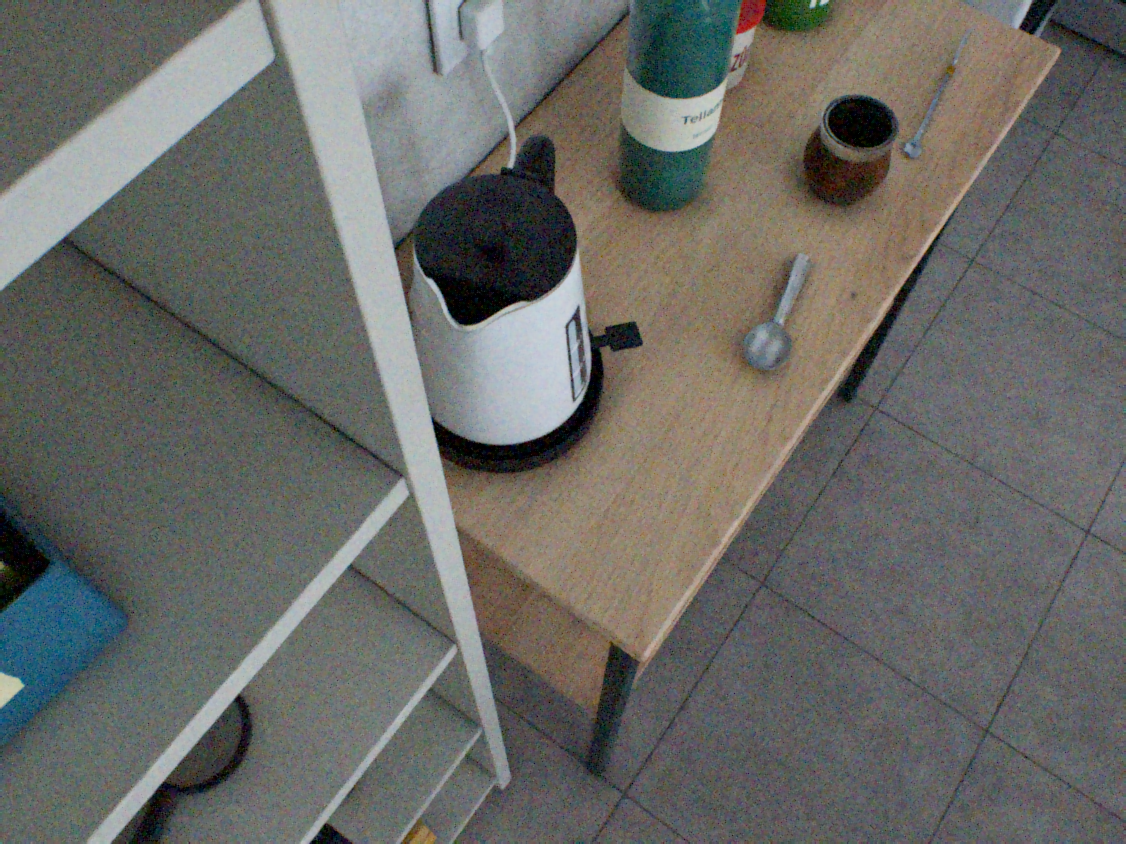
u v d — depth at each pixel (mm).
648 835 1508
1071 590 1691
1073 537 1734
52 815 448
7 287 575
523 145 805
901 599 1679
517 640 1317
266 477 524
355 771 763
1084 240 2024
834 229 1028
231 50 263
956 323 1930
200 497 519
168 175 404
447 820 1401
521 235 741
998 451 1807
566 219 754
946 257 2000
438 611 753
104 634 472
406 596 788
